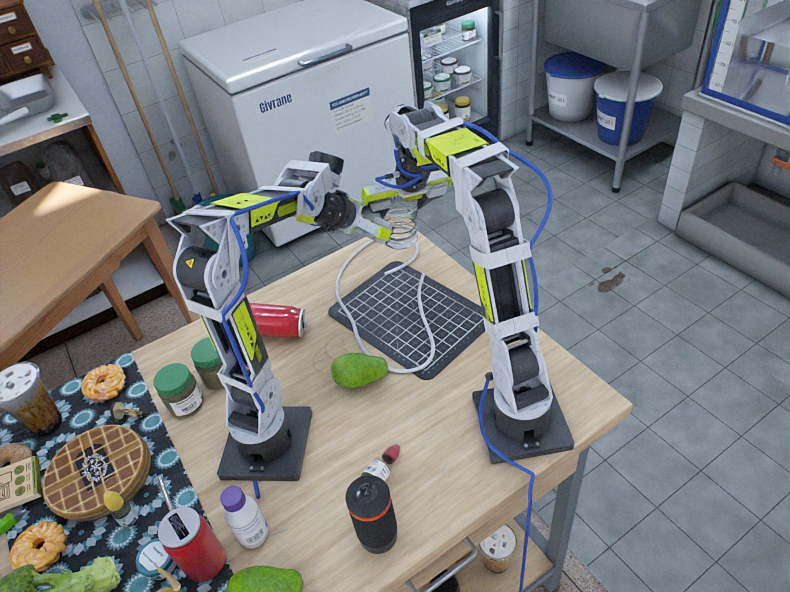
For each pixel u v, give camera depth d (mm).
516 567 1519
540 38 3118
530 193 2987
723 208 2692
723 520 1738
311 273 1405
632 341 2250
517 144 3328
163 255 1995
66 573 865
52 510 991
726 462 1865
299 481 1020
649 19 2424
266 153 2521
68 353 2529
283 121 2486
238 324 863
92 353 2514
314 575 903
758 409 1986
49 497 1004
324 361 1207
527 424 980
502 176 835
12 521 1006
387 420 1090
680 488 1822
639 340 2250
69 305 1703
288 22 2651
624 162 3095
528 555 1537
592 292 2454
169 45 2695
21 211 1953
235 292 845
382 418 1094
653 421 1997
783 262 2285
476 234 879
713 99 2242
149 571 897
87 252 1748
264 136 2474
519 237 871
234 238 807
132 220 1843
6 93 2233
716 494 1796
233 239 806
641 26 2381
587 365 2193
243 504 879
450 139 917
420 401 1112
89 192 1992
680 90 2967
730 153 2567
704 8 2677
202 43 2580
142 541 969
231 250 808
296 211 949
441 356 1180
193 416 1142
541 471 987
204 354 1139
